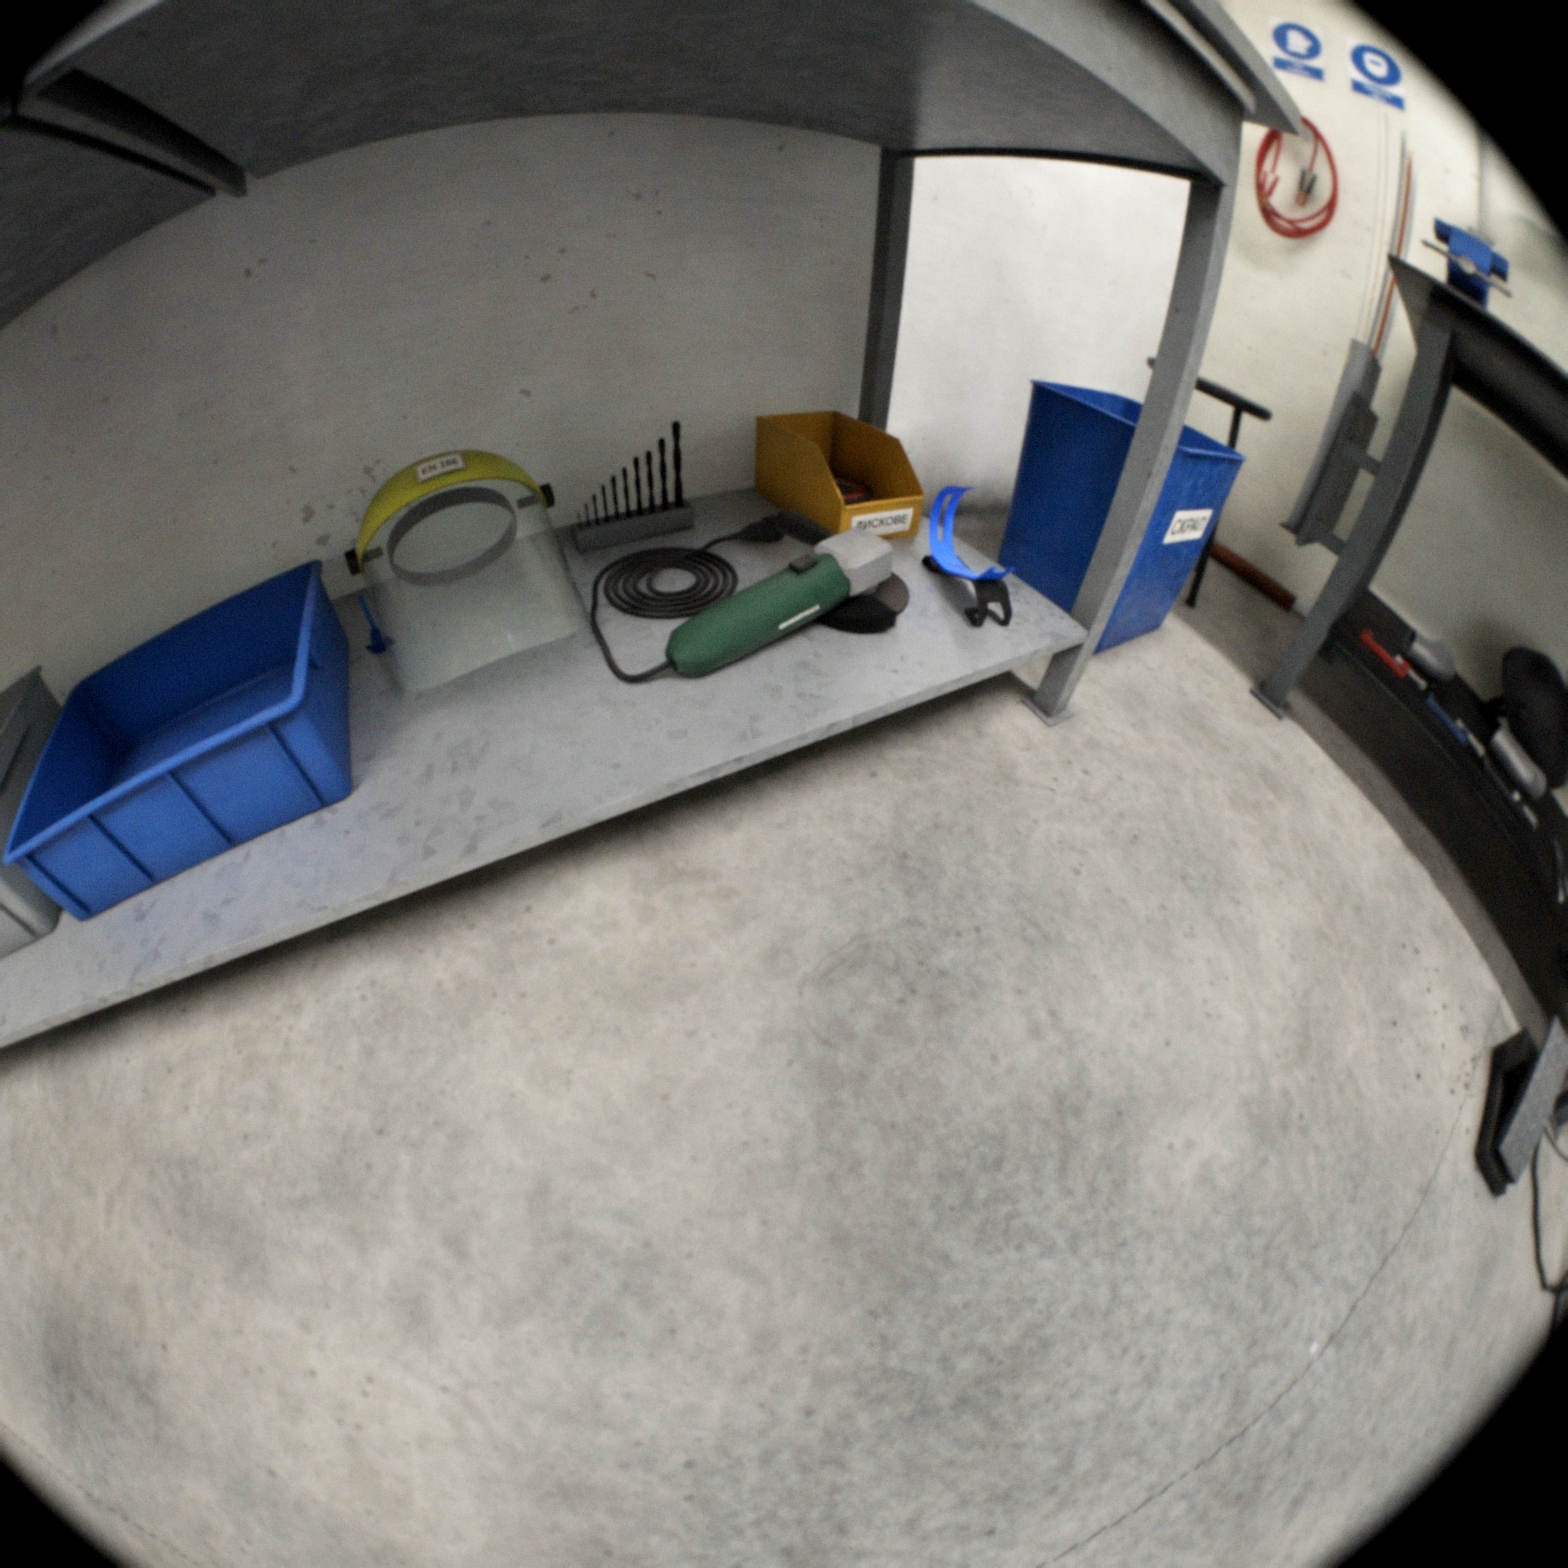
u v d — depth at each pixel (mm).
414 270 496
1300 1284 246
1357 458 491
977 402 1030
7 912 280
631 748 507
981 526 1215
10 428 267
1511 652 427
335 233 406
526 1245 364
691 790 685
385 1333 290
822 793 683
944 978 529
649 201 551
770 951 552
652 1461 242
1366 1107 351
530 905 581
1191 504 683
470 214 473
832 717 535
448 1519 170
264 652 566
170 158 112
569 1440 250
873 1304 336
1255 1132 377
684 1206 396
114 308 286
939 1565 147
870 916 576
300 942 533
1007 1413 251
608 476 850
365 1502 159
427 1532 153
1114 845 629
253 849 425
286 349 481
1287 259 639
